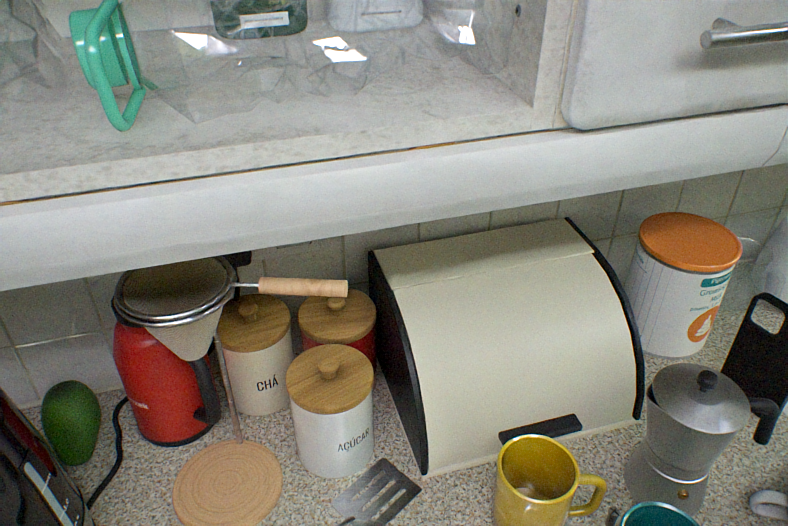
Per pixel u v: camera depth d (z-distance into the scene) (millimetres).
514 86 481
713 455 644
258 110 454
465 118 447
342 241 828
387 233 840
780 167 982
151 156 399
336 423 684
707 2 426
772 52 466
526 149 458
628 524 621
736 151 519
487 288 779
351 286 874
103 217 395
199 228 419
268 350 757
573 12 424
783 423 811
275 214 429
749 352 799
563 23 427
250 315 762
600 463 763
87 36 367
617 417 797
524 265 810
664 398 642
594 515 708
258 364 762
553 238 850
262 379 778
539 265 811
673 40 435
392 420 813
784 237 946
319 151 430
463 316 751
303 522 701
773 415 647
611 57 429
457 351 732
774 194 1014
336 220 447
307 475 748
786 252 943
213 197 409
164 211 405
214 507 706
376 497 726
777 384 779
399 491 732
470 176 457
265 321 773
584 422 784
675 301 844
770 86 484
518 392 741
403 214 463
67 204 391
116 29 405
